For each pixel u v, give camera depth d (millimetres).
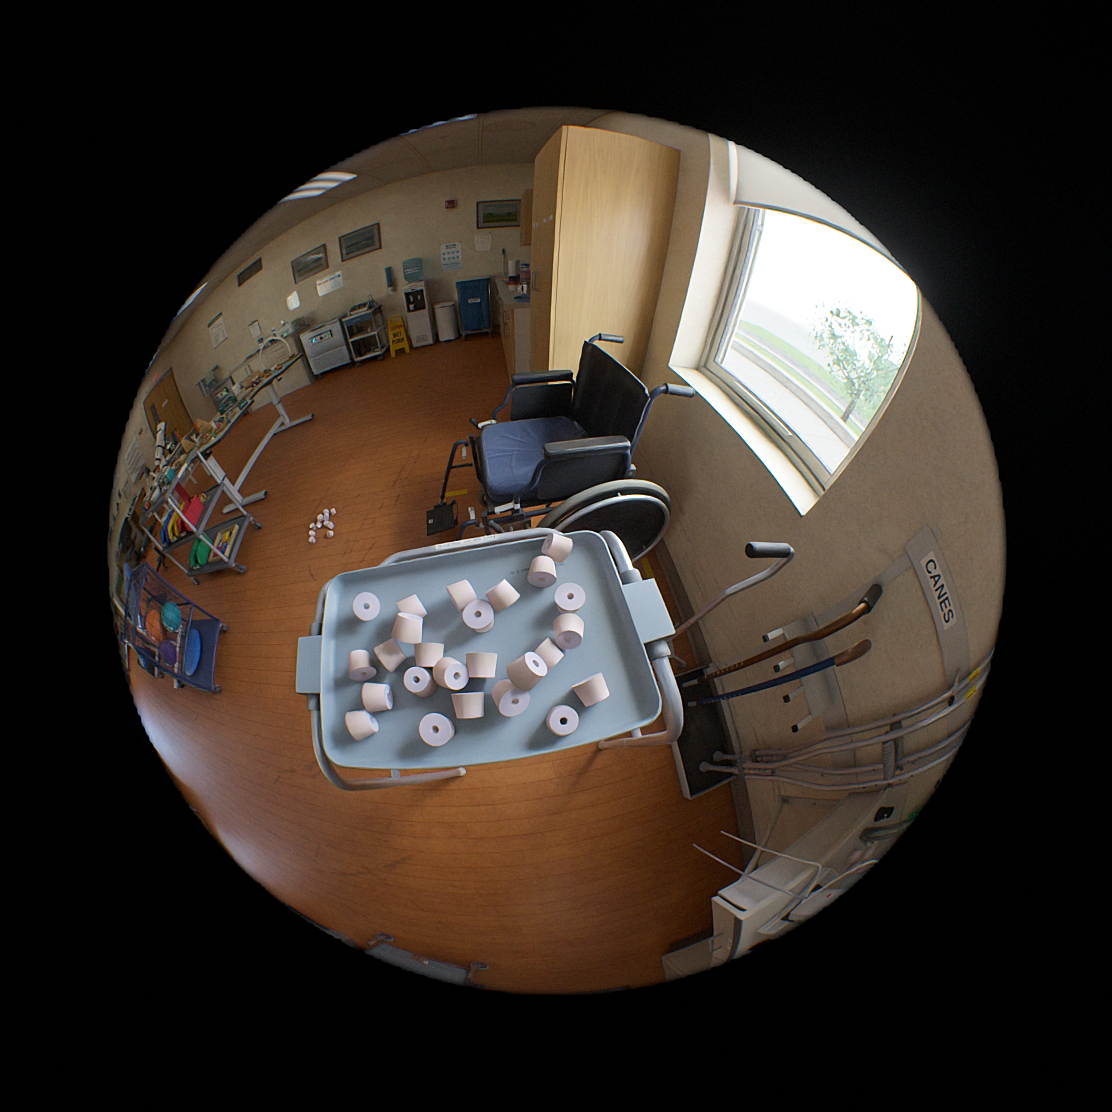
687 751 926
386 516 1544
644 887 600
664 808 824
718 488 938
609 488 892
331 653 341
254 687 897
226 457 2019
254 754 690
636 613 387
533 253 1036
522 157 1046
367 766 250
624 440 789
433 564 431
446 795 829
